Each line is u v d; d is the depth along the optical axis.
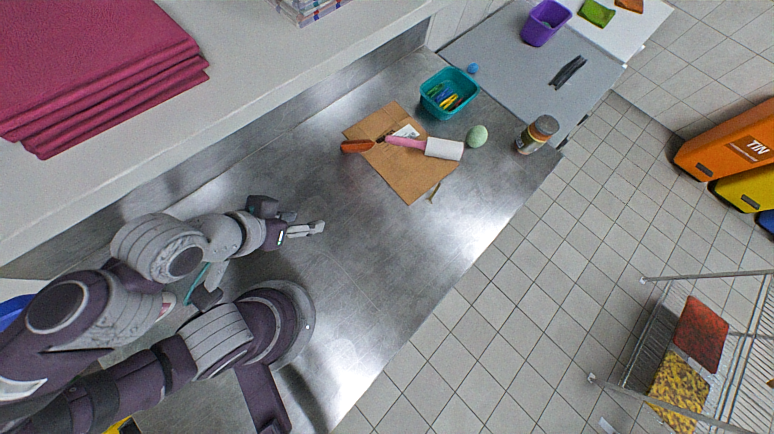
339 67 0.289
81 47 0.188
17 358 0.132
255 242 0.245
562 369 1.400
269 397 0.396
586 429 1.312
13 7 0.194
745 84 1.741
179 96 0.232
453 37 1.072
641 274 1.656
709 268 1.725
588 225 1.745
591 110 2.147
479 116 0.813
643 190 1.903
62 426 0.184
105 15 0.201
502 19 1.086
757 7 1.535
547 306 1.515
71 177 0.196
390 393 1.274
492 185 0.725
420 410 1.262
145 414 0.469
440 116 0.768
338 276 0.591
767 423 1.418
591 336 1.481
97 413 0.199
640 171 1.965
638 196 1.878
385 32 0.303
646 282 1.639
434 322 1.415
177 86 0.230
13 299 0.299
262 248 0.265
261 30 0.273
